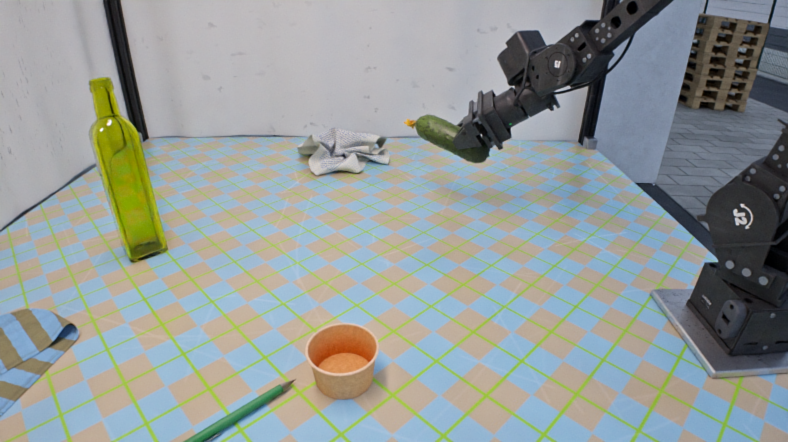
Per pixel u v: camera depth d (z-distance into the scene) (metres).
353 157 0.949
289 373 0.466
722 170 3.495
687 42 2.710
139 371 0.460
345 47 1.079
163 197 0.844
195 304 0.563
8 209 0.748
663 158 3.704
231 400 0.432
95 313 0.540
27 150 0.789
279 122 1.170
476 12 1.033
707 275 0.513
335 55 1.083
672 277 0.623
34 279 0.599
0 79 0.711
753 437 0.384
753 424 0.397
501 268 0.643
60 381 0.440
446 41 1.058
